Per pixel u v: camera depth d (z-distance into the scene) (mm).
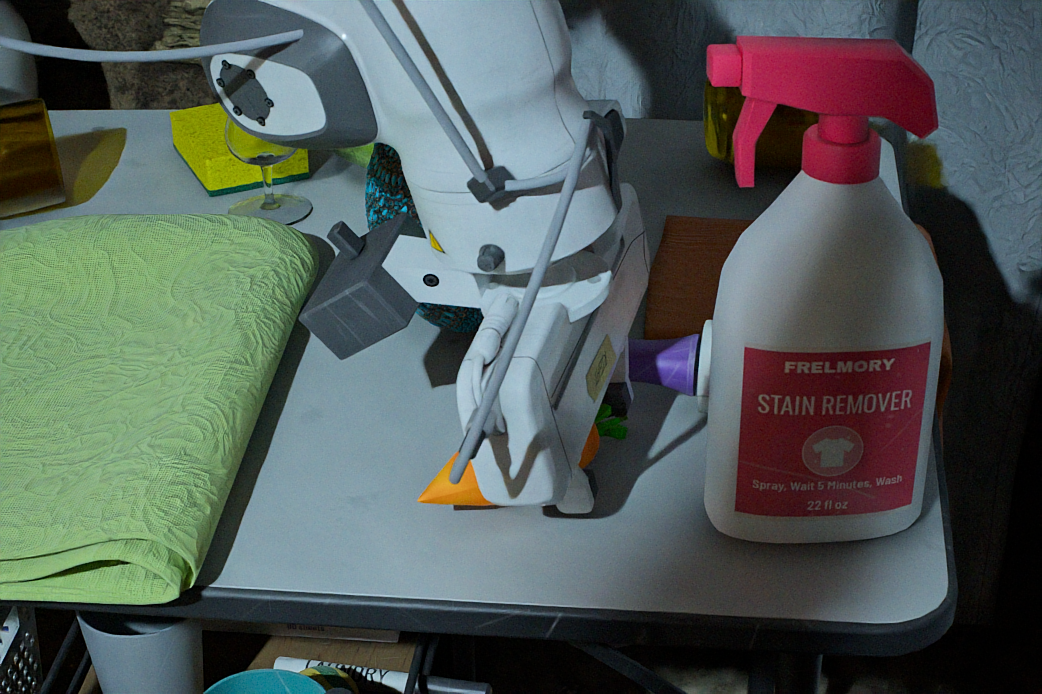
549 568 910
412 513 951
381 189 1044
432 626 897
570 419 880
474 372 824
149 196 1276
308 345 1095
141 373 1023
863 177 811
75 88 1786
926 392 874
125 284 1112
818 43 788
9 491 941
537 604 887
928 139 1633
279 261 1109
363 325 908
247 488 974
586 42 1610
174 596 882
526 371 836
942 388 1080
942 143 1631
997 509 1797
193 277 1103
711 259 1163
